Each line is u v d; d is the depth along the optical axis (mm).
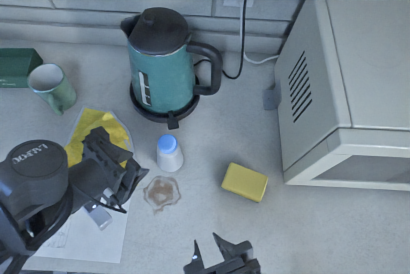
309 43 496
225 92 700
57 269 528
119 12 667
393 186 563
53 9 668
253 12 647
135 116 667
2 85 681
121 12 666
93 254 540
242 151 636
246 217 576
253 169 619
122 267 532
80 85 699
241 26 580
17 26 706
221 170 616
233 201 589
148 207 580
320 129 436
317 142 446
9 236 264
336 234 566
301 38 535
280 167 622
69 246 545
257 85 711
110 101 682
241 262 266
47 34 727
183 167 617
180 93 590
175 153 543
